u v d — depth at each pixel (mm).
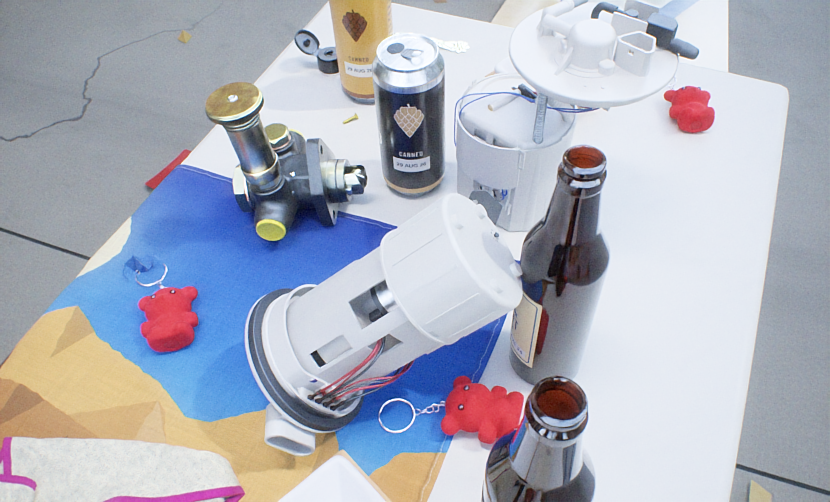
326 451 548
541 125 590
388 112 638
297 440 504
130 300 650
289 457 547
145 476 532
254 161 614
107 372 601
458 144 644
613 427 555
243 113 568
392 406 571
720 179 723
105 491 526
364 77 786
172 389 588
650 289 638
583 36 511
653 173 732
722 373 581
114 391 589
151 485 526
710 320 615
